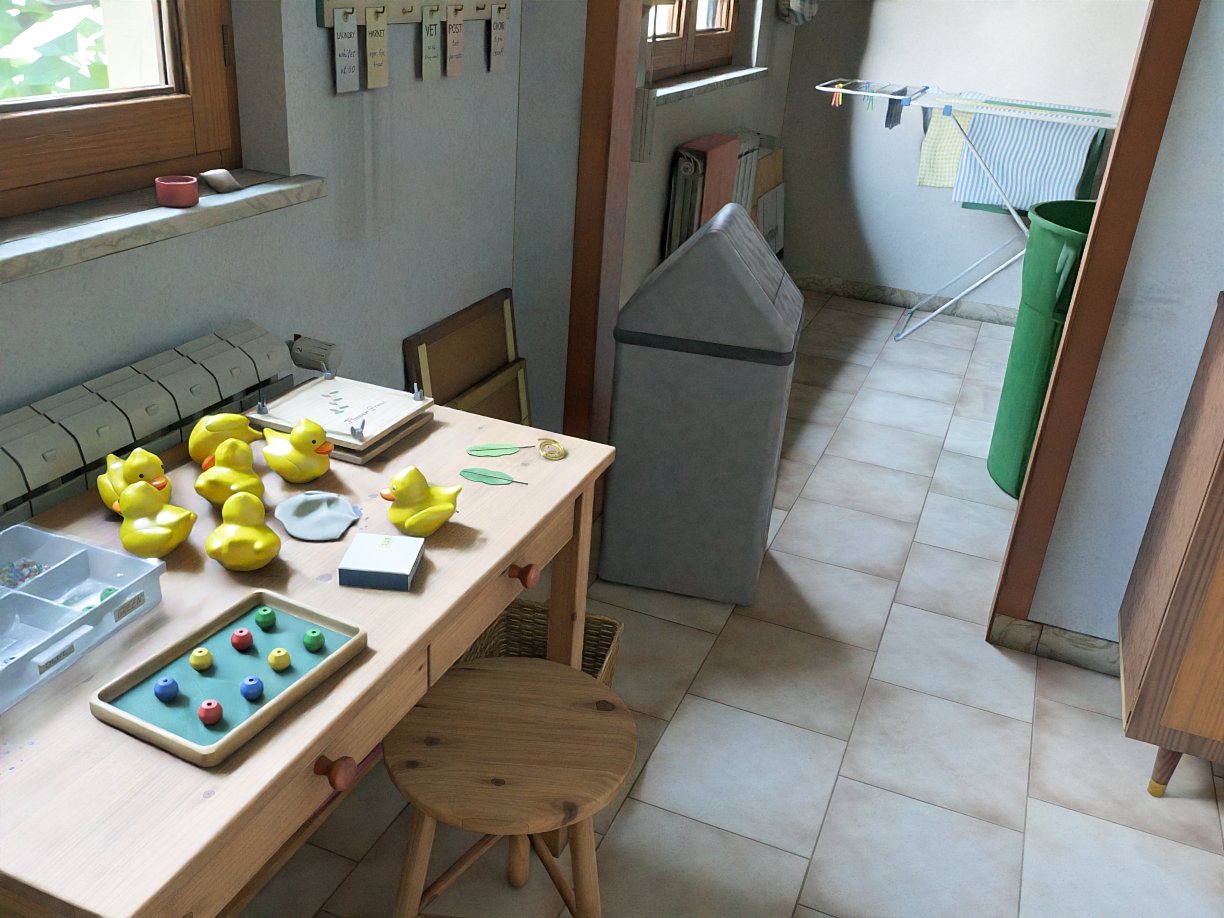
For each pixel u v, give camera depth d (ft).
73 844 2.598
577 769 4.256
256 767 2.880
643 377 7.518
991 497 10.209
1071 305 7.077
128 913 2.431
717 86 11.635
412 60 6.428
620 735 4.460
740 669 7.435
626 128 7.852
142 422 4.500
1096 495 7.293
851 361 13.456
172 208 4.811
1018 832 6.207
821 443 11.067
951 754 6.786
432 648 3.803
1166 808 6.483
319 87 5.682
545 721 4.505
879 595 8.456
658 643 7.643
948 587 8.644
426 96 6.657
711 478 7.712
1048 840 6.166
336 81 5.706
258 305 5.614
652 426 7.653
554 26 7.486
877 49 14.658
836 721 7.000
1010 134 12.971
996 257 15.080
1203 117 6.257
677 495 7.828
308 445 4.273
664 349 7.400
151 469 3.927
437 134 6.873
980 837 6.148
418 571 3.826
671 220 11.364
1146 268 6.663
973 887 5.805
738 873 5.773
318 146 5.783
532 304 8.364
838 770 6.577
